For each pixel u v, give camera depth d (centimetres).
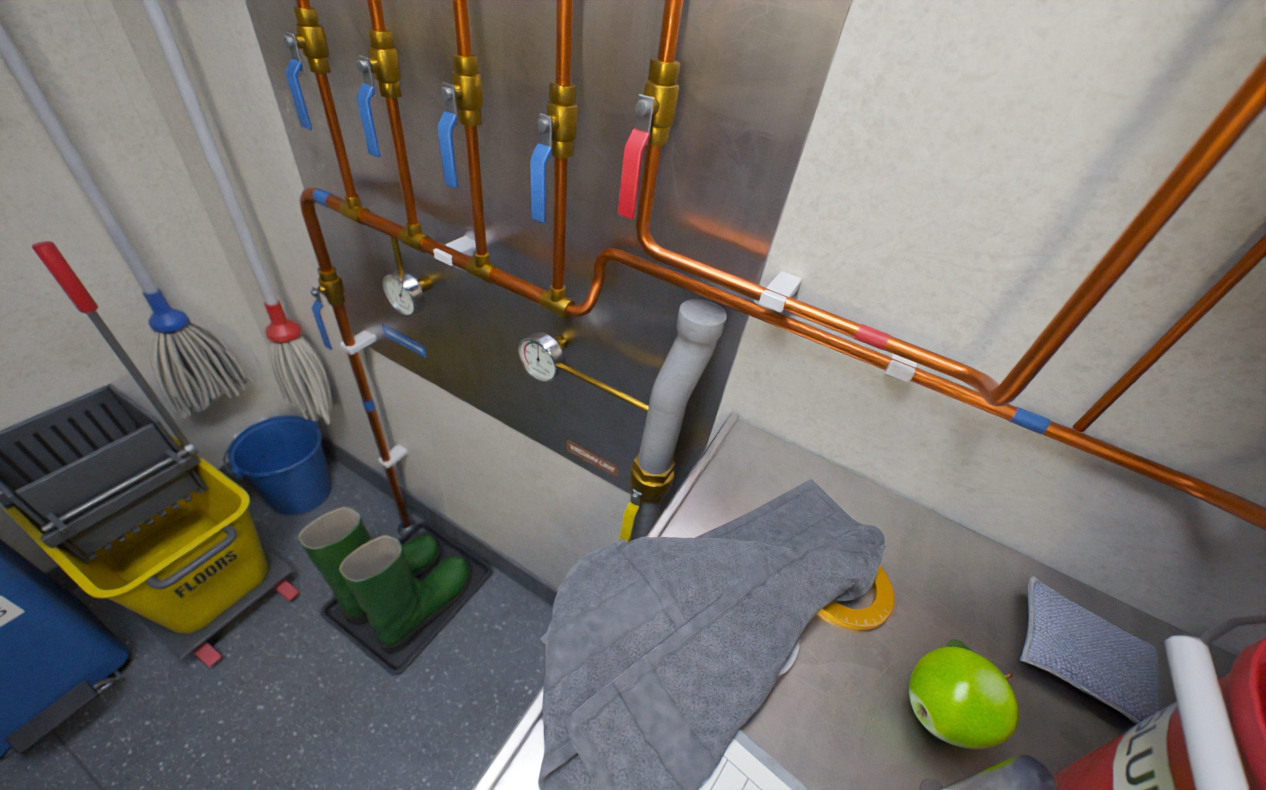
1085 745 43.7
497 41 57.3
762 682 41.0
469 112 57.6
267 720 112.8
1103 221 40.0
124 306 111.8
